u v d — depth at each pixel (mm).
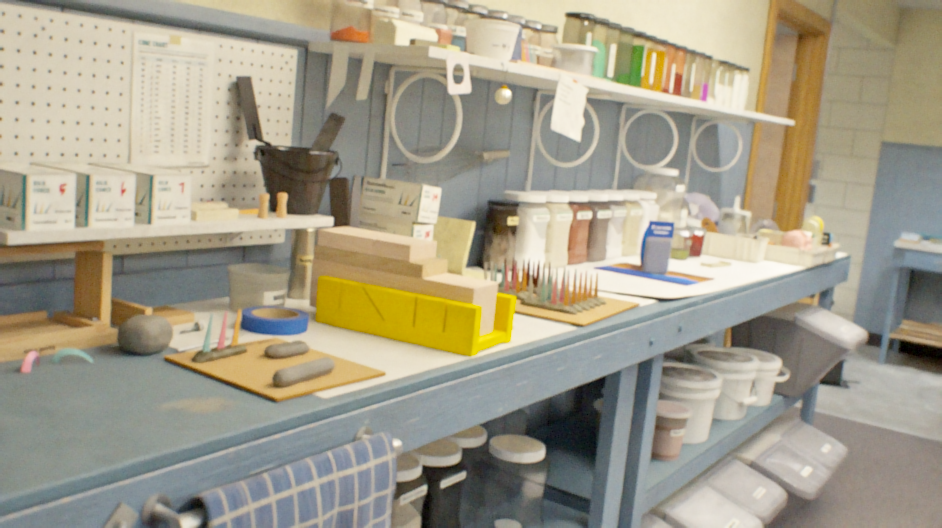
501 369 1537
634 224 2941
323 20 1909
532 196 2410
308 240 1802
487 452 2746
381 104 2092
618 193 2869
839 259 3528
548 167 2766
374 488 1170
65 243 1343
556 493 2380
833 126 7012
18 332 1319
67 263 1509
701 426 2819
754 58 4165
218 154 1701
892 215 6821
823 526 3473
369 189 1972
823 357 3367
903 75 6708
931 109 6619
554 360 1690
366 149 2080
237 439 1067
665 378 2794
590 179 3005
